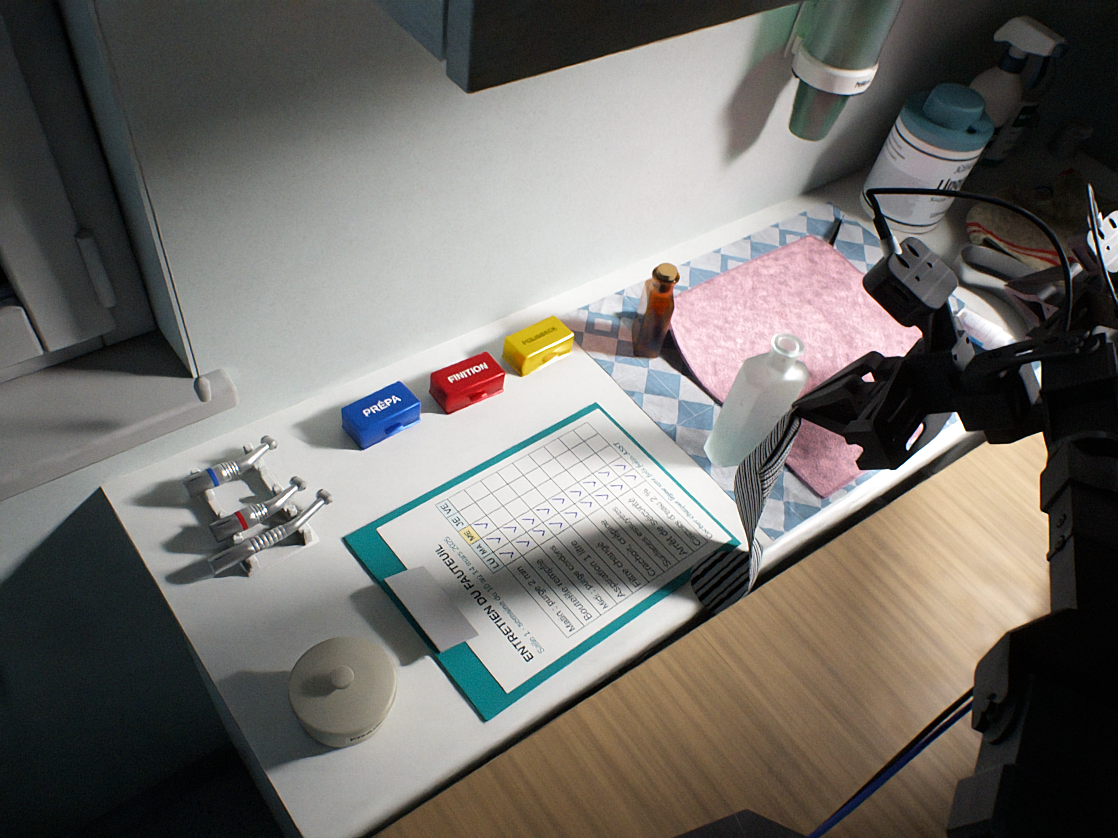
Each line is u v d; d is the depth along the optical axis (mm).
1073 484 461
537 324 1057
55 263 750
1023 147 1498
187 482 872
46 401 827
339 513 907
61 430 810
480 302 1053
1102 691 362
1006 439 596
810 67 1010
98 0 575
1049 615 379
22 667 1029
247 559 839
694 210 1191
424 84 777
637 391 1056
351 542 885
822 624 858
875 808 757
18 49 638
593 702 783
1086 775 327
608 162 1008
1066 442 485
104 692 1172
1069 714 338
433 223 909
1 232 703
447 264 968
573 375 1060
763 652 832
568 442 993
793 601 869
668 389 1064
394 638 833
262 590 846
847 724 799
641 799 737
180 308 709
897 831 747
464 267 989
